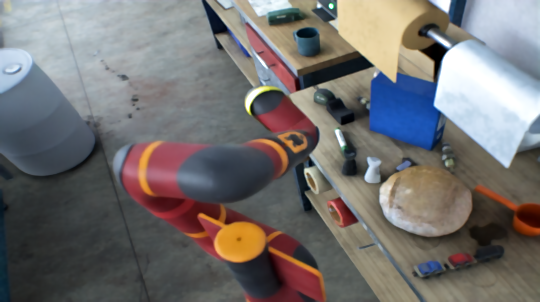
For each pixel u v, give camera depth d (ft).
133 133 9.528
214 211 3.124
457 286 3.655
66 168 8.886
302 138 3.028
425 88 4.119
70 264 7.575
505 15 4.706
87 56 11.740
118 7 13.263
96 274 7.379
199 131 9.297
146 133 9.474
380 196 4.142
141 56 11.404
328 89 5.453
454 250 3.864
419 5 3.428
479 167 4.400
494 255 3.693
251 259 2.459
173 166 2.289
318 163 4.715
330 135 4.947
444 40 3.322
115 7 13.288
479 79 2.988
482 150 4.532
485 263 3.751
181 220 2.952
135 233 7.816
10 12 13.982
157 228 7.823
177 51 11.336
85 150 9.005
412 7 3.438
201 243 3.401
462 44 3.136
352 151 4.316
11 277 7.561
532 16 4.400
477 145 4.582
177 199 2.790
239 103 9.708
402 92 4.175
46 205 8.518
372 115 4.687
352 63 5.986
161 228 7.812
